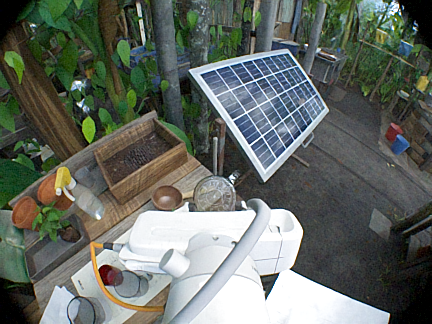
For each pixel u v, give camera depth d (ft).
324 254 3.566
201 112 4.473
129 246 0.537
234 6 7.835
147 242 0.508
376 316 0.833
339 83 11.353
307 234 3.965
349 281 3.003
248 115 2.553
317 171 5.342
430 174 5.108
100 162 1.772
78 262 1.298
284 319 0.995
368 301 2.548
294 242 0.490
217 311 0.236
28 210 1.423
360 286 2.855
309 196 4.720
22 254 1.319
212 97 2.342
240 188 4.937
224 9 8.392
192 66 3.494
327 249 3.642
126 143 2.200
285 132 2.830
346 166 5.493
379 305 2.393
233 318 0.224
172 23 2.282
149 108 6.945
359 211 4.272
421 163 5.265
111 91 2.771
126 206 1.770
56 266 1.193
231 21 8.675
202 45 3.087
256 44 4.259
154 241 0.514
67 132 2.140
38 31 1.128
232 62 2.700
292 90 3.260
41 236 1.005
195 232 0.586
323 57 6.764
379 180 5.025
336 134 6.733
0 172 1.542
